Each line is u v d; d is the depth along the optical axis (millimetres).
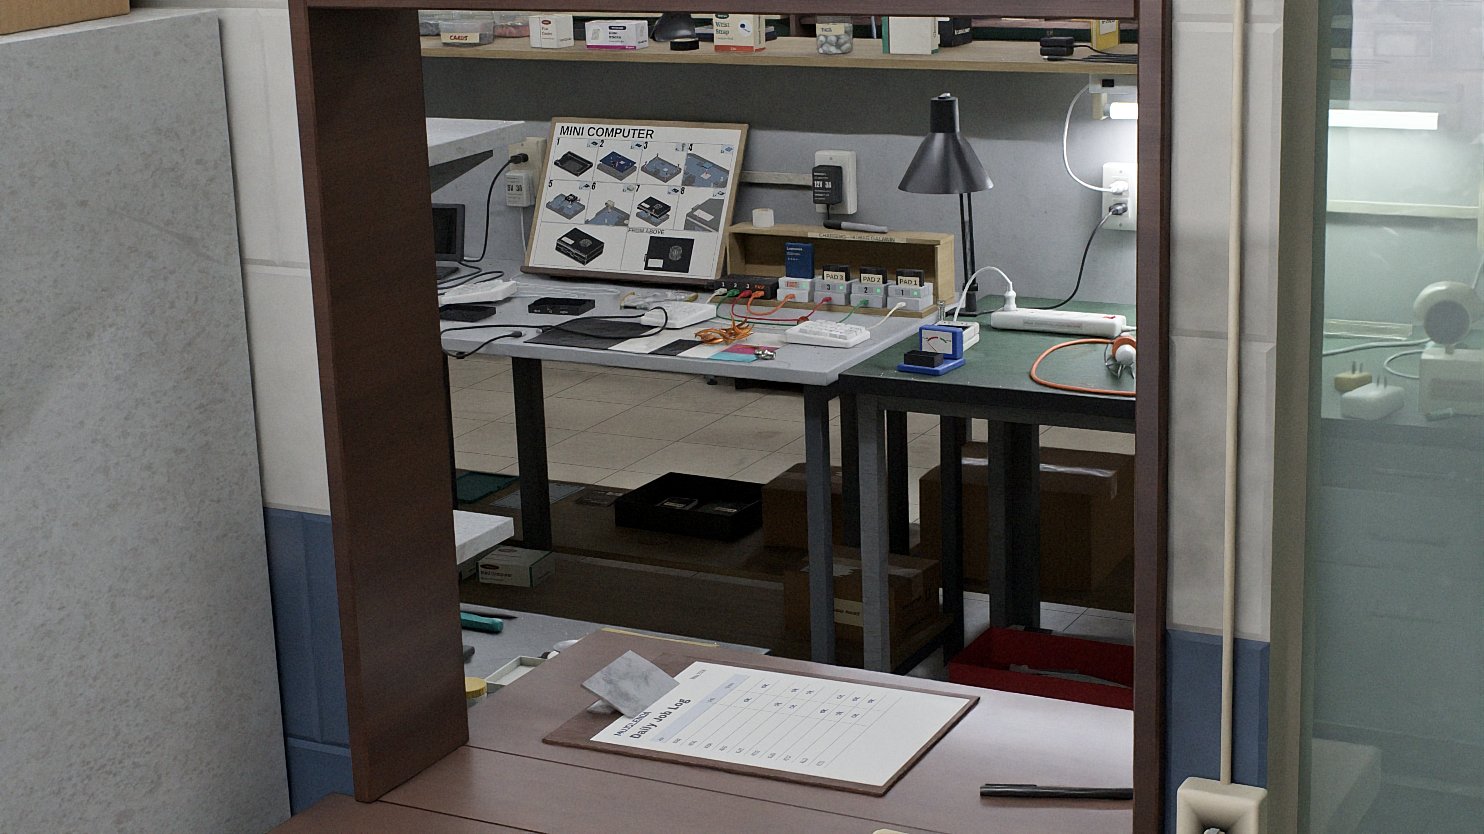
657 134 4746
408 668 1994
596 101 4831
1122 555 4936
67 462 1745
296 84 1820
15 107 1668
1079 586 4762
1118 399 3756
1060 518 4743
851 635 4531
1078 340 4114
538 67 4876
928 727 2069
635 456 6486
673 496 5549
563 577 4961
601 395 7139
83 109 1727
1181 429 1566
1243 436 1548
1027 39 7190
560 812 1936
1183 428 1566
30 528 1718
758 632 4601
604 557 5186
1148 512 1578
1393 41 4126
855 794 1949
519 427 5123
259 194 1879
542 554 4966
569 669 2246
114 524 1794
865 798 1941
